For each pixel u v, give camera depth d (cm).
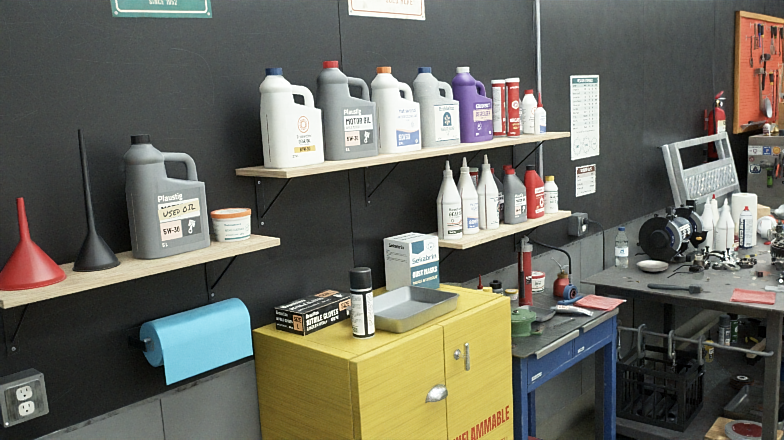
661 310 463.2
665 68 438.9
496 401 239.7
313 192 234.2
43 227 171.1
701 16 477.9
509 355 243.5
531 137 285.4
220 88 205.0
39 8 166.5
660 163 443.8
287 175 195.0
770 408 291.7
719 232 374.4
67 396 178.5
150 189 172.7
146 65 187.6
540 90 326.9
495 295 242.8
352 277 203.0
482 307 231.2
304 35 226.3
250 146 214.3
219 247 186.1
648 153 429.1
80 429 181.6
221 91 205.3
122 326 188.2
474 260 304.0
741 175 567.2
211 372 210.0
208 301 207.4
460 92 266.1
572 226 360.4
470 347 226.1
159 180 174.2
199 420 208.1
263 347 216.3
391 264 252.7
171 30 192.2
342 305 222.8
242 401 219.1
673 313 403.6
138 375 192.6
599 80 375.6
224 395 214.0
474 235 271.5
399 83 241.9
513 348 253.2
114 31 180.5
